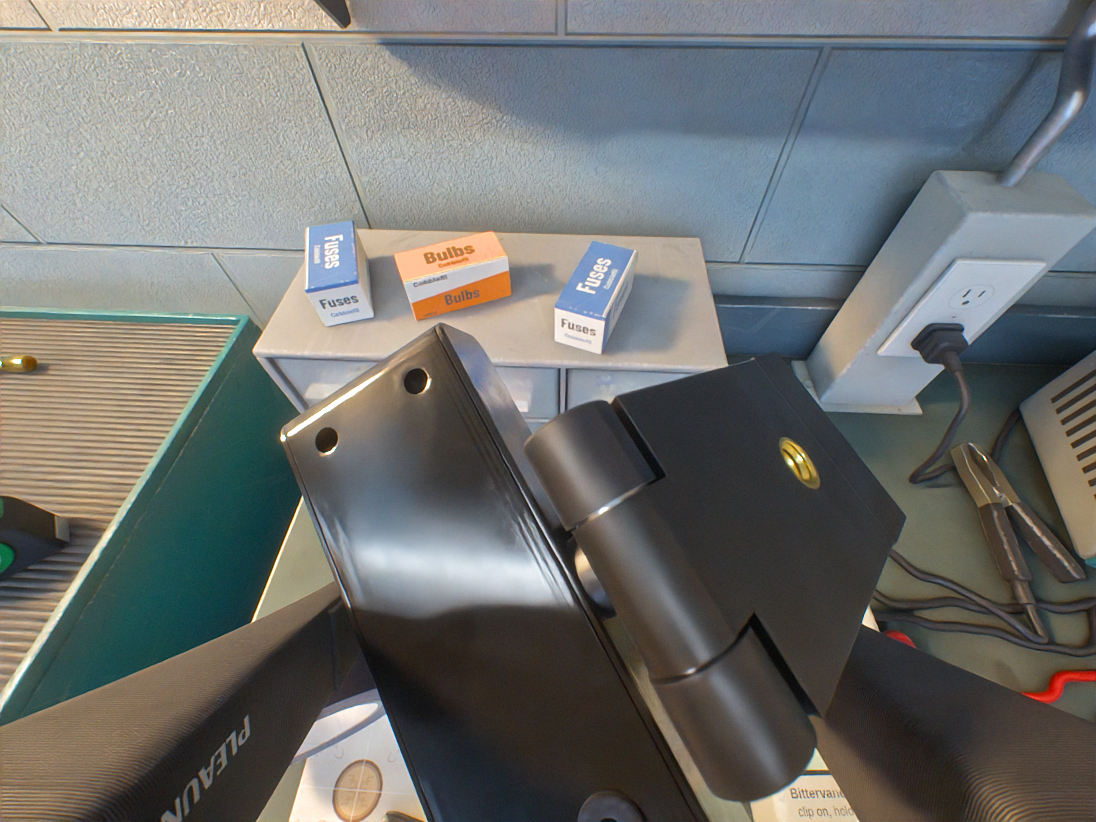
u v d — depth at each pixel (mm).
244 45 362
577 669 75
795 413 81
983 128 381
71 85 392
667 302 395
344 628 90
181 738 54
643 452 53
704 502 51
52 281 578
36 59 378
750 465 62
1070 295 511
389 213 475
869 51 343
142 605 401
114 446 431
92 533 382
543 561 80
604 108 384
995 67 347
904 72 352
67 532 380
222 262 539
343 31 351
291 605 87
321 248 378
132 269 555
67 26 358
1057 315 510
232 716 61
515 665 78
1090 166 400
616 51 352
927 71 351
